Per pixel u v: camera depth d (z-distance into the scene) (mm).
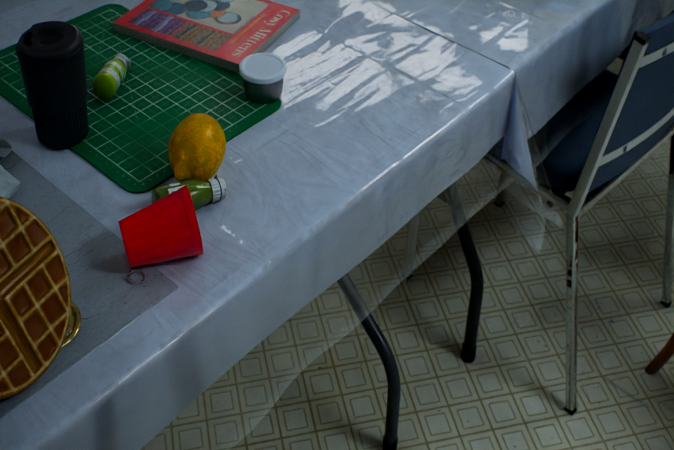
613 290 2247
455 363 2043
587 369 2044
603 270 2302
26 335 913
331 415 1918
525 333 2123
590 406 1963
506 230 2410
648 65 1593
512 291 2231
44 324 930
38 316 927
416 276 2259
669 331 2145
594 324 2154
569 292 1824
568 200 1783
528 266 2303
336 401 1947
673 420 1942
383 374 2010
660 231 2431
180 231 1043
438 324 2135
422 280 2249
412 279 2250
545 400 1971
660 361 2019
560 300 2212
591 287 2252
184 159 1154
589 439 1895
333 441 1867
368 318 1731
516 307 2188
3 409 904
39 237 937
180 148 1156
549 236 2398
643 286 2262
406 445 1866
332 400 1949
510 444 1878
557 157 1801
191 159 1154
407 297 2201
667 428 1925
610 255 2348
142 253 1041
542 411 1947
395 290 2218
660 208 2508
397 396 1758
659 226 2447
